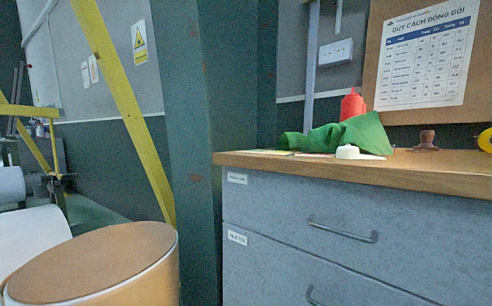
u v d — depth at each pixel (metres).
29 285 0.453
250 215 0.451
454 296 0.264
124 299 0.458
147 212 1.948
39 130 3.637
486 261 0.244
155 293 0.518
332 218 0.340
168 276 0.559
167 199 1.054
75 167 3.170
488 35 0.553
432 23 0.610
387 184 0.271
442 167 0.264
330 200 0.339
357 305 0.333
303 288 0.388
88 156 2.778
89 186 2.879
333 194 0.335
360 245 0.319
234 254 0.494
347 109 0.570
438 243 0.266
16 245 0.753
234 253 0.494
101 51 0.791
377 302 0.315
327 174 0.316
